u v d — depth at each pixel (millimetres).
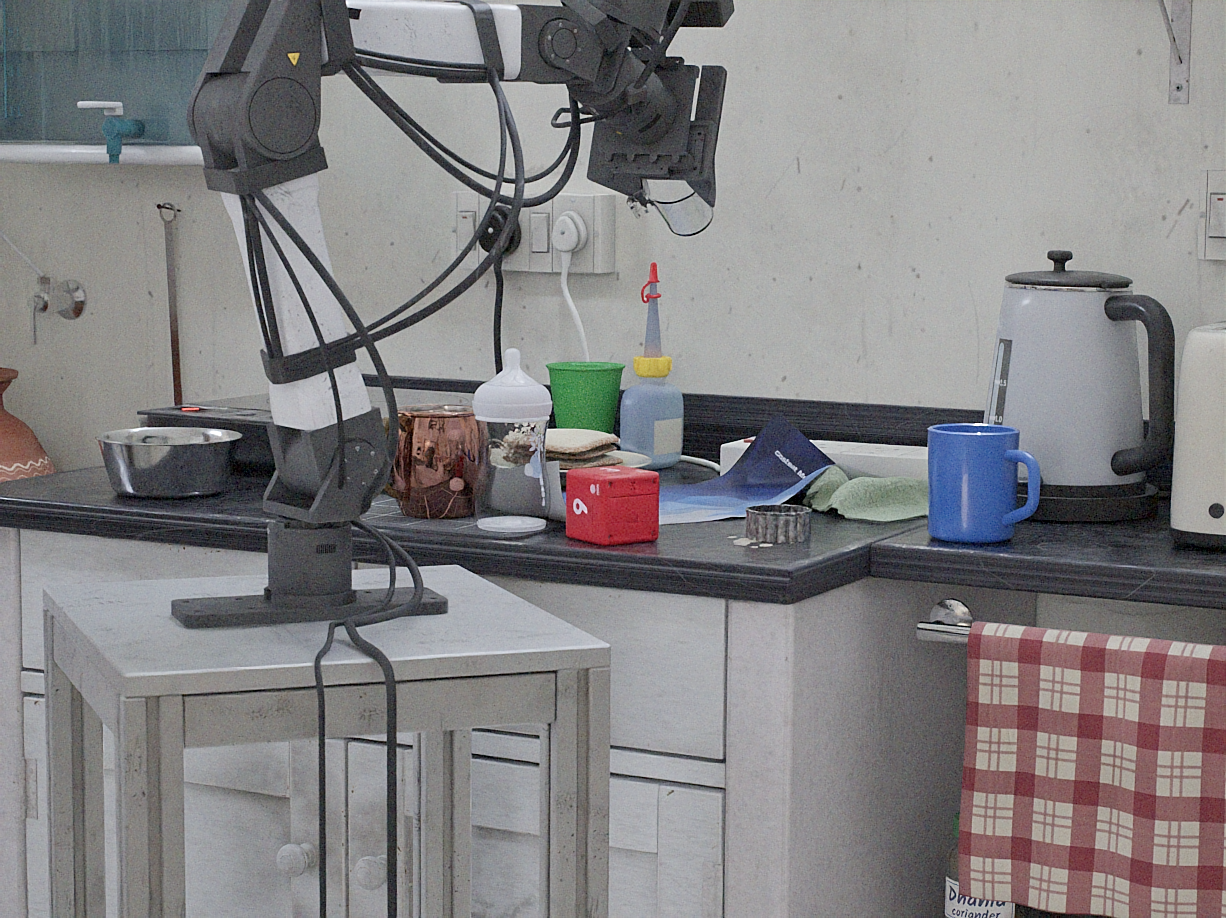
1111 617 2651
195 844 2469
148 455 2459
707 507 2453
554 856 1863
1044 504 2377
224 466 2502
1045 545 2244
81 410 3255
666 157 2137
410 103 2983
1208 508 2204
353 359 1934
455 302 2981
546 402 2274
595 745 1859
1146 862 2100
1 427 2982
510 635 1885
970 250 2683
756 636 2155
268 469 2618
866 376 2751
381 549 2292
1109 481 2389
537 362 2938
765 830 2169
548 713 1846
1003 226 2663
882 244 2728
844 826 2266
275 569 1941
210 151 1899
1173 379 2340
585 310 2902
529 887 2298
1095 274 2408
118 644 1838
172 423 2663
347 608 1939
